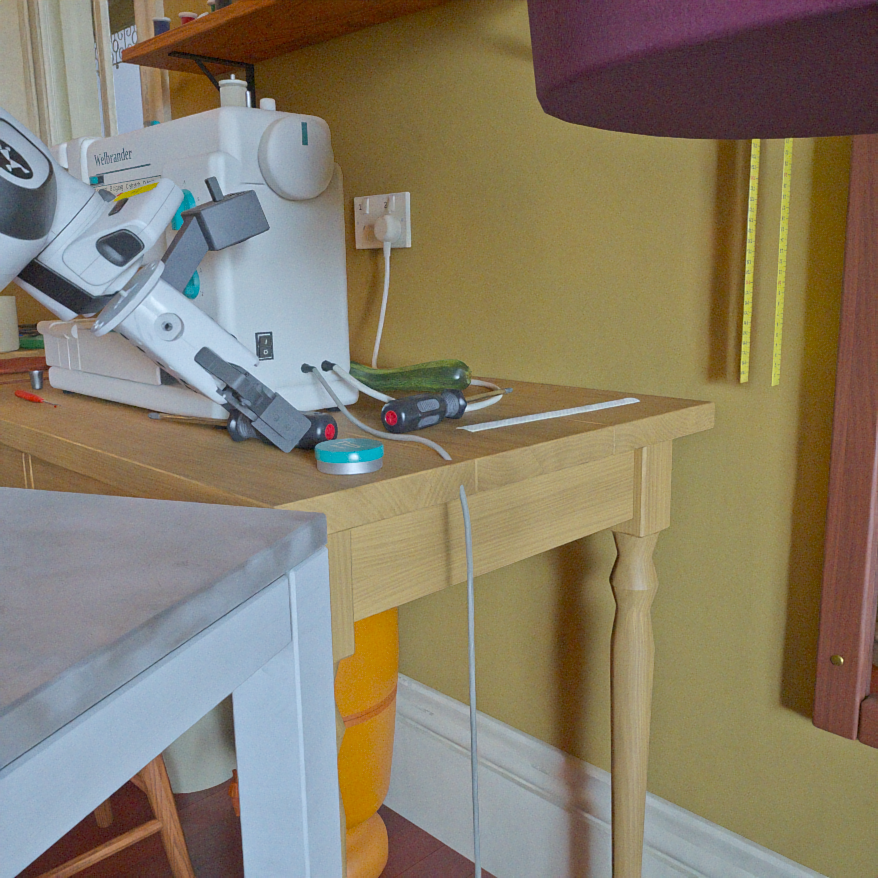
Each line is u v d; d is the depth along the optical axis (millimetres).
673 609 1021
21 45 2358
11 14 2333
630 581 937
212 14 1224
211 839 1384
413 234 1243
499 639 1237
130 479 692
